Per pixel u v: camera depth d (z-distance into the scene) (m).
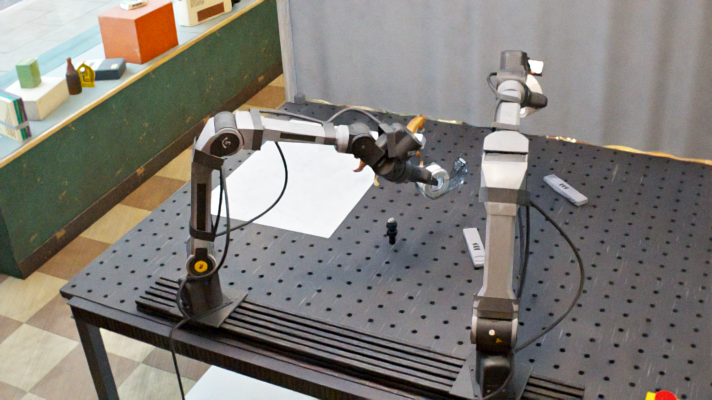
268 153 2.481
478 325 1.465
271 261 1.994
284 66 2.731
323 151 2.471
